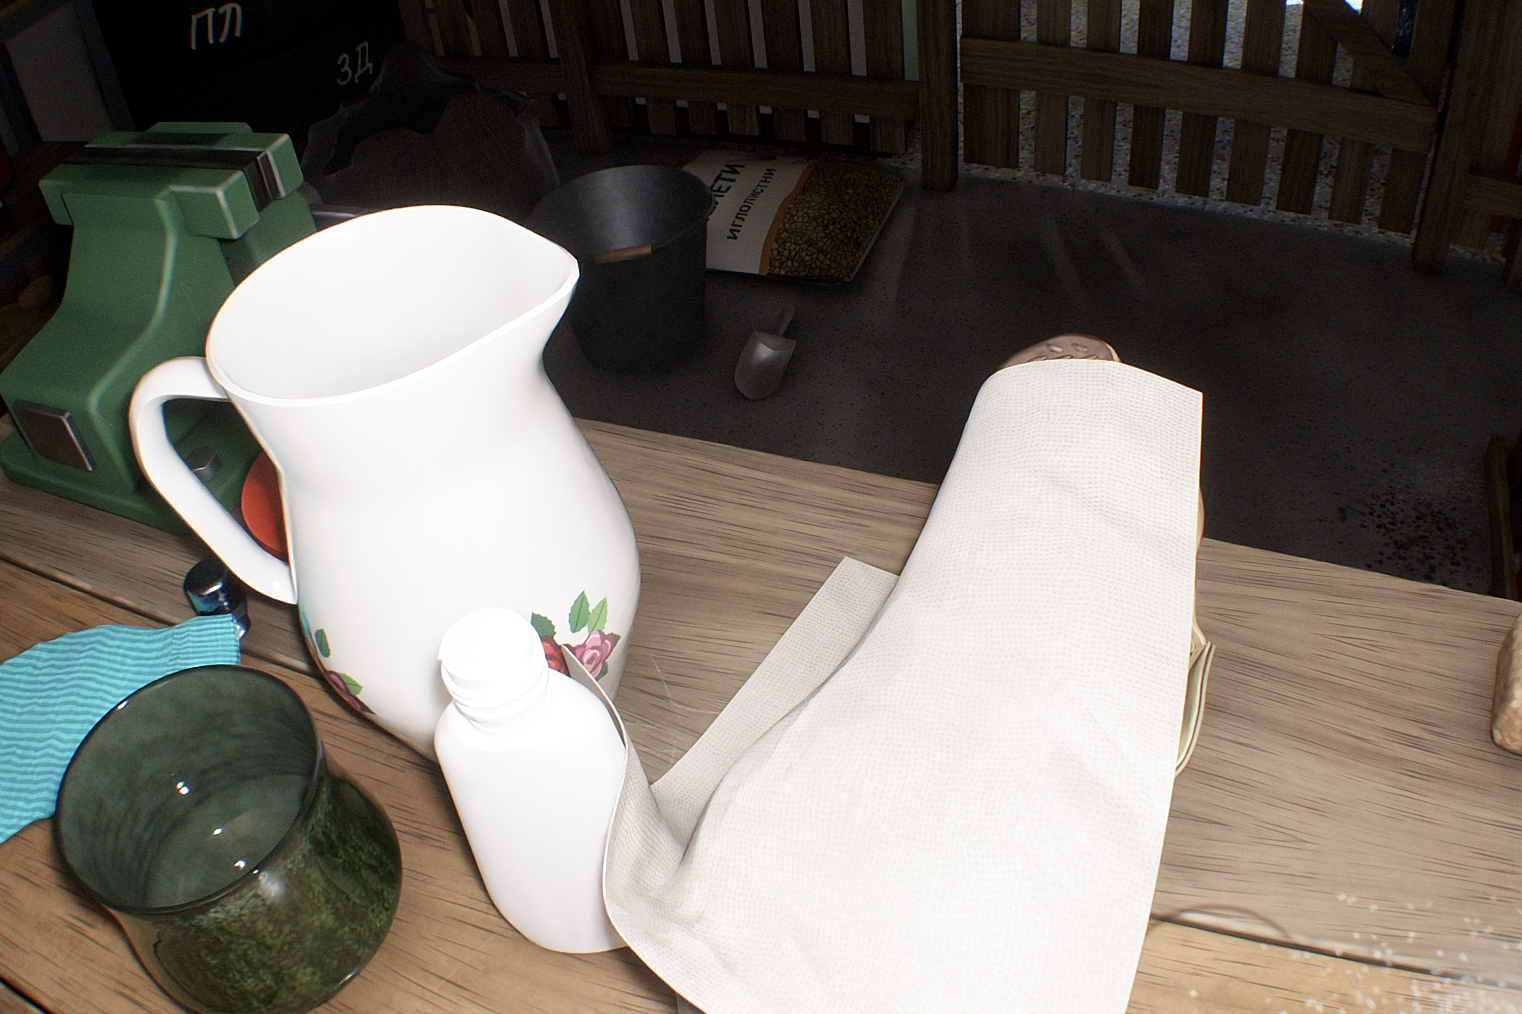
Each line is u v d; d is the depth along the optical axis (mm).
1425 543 1569
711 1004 266
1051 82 2140
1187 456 337
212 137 536
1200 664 356
